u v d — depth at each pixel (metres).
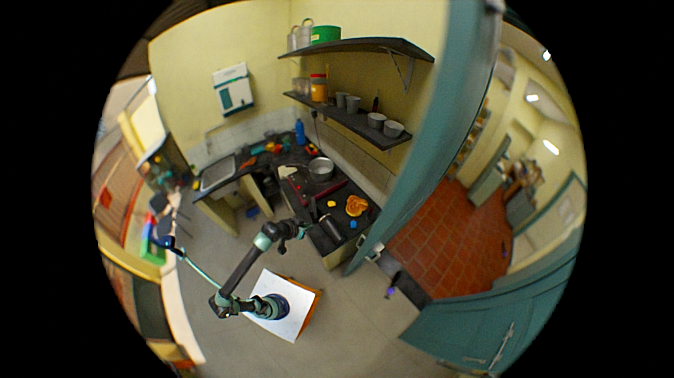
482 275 1.099
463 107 0.107
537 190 0.935
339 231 0.726
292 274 1.302
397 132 0.450
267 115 1.299
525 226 1.074
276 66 0.982
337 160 1.137
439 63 0.080
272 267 1.324
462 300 0.638
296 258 1.429
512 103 0.767
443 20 0.136
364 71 0.529
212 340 0.467
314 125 1.203
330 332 0.902
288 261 1.396
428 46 0.251
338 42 0.311
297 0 0.420
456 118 0.112
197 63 0.452
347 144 0.924
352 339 0.848
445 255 1.425
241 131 1.217
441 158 0.185
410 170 0.183
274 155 1.249
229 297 0.217
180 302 0.600
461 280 1.146
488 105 1.235
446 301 0.826
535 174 1.116
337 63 0.624
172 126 0.609
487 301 0.361
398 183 0.213
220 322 0.704
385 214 0.277
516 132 2.000
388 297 1.157
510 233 1.442
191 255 1.147
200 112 0.780
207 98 0.752
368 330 0.915
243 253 1.374
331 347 0.779
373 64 0.470
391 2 0.190
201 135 0.918
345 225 0.827
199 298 0.800
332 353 0.727
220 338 0.545
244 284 1.126
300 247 1.521
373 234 0.357
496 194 2.208
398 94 0.469
